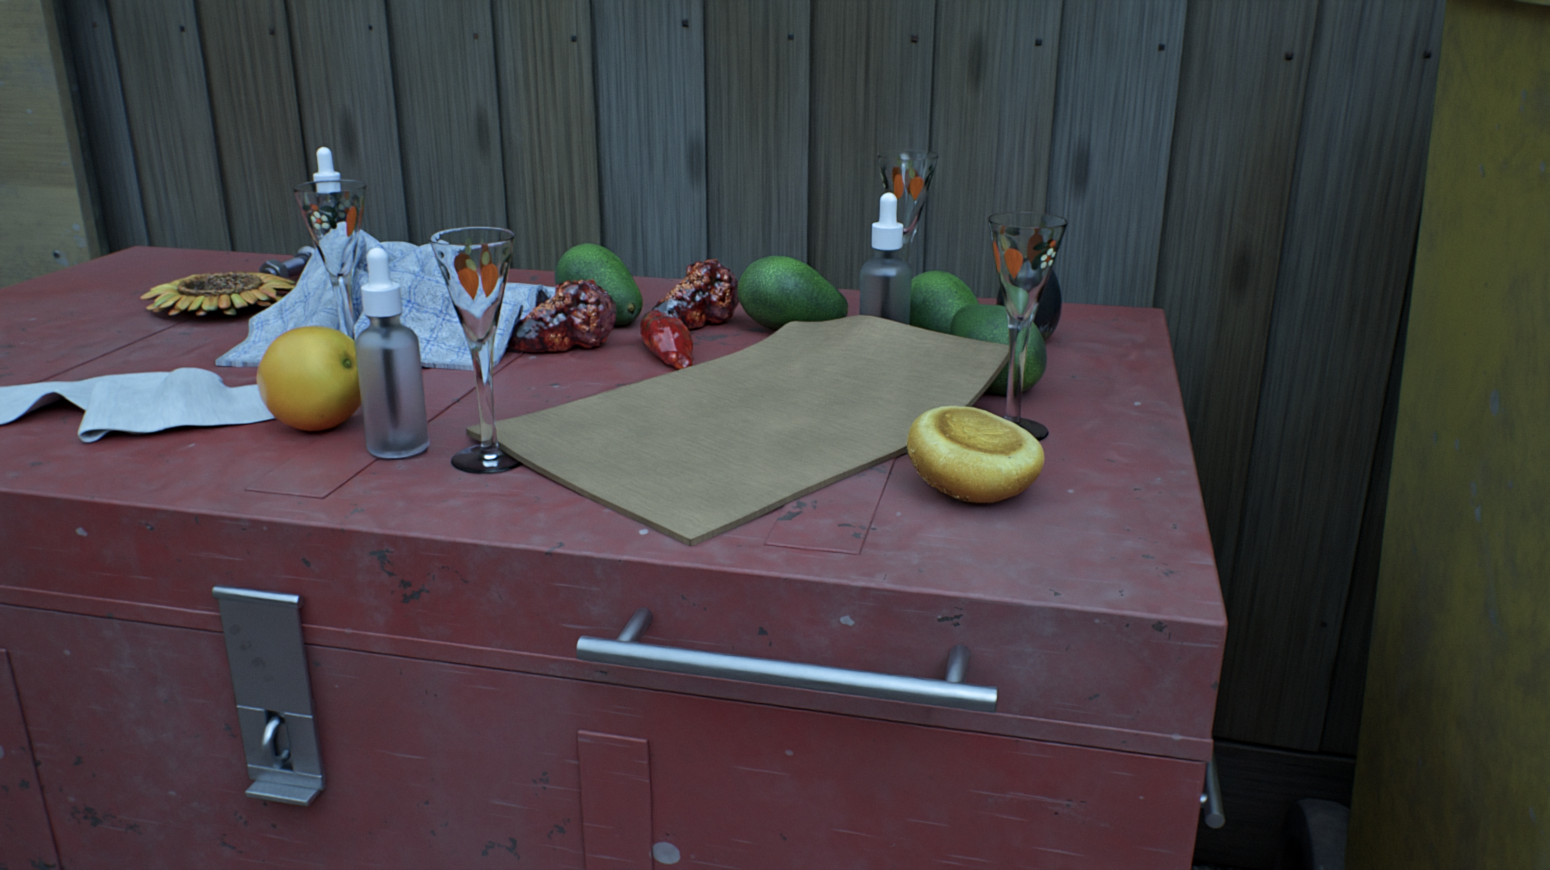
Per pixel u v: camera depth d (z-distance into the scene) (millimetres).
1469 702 757
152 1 1269
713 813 684
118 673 745
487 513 688
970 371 830
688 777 679
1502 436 716
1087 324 1032
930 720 632
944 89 1131
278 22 1245
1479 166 776
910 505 700
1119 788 622
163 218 1357
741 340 987
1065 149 1126
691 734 668
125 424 787
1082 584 614
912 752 642
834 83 1150
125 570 716
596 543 654
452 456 764
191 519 692
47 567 728
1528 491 673
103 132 1332
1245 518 1209
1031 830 642
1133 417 831
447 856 738
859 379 863
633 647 608
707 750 670
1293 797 1295
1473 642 753
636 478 723
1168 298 1152
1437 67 1033
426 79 1234
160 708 748
